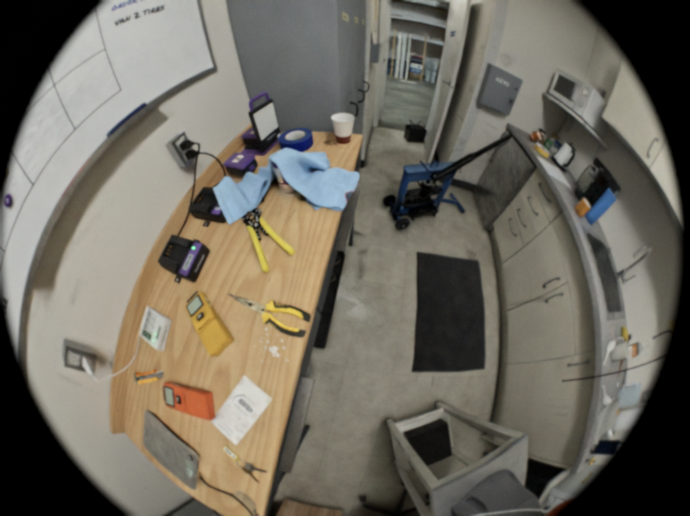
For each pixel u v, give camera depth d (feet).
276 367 1.109
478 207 5.616
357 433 2.767
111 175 0.775
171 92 1.018
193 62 1.050
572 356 1.192
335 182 1.866
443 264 4.605
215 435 0.781
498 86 2.589
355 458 2.431
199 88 1.362
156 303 1.296
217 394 0.967
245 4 0.883
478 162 4.974
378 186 6.056
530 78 2.009
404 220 4.829
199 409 0.812
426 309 4.061
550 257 2.309
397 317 4.031
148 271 1.328
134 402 0.728
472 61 2.843
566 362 1.267
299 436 1.041
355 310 4.151
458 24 2.334
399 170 6.488
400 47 12.443
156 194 1.351
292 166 1.602
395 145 7.380
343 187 1.844
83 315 0.539
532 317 2.500
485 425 1.385
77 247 0.529
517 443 0.700
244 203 1.684
